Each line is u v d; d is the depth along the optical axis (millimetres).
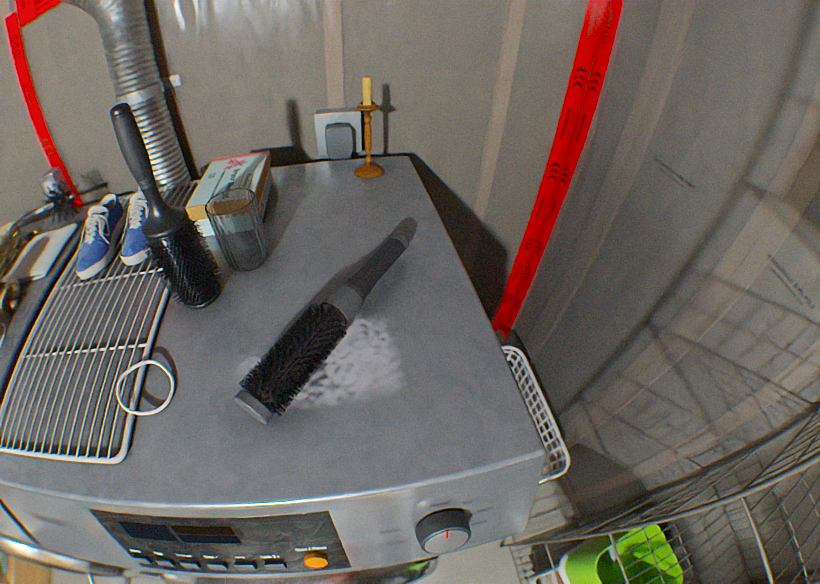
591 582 493
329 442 284
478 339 372
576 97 760
